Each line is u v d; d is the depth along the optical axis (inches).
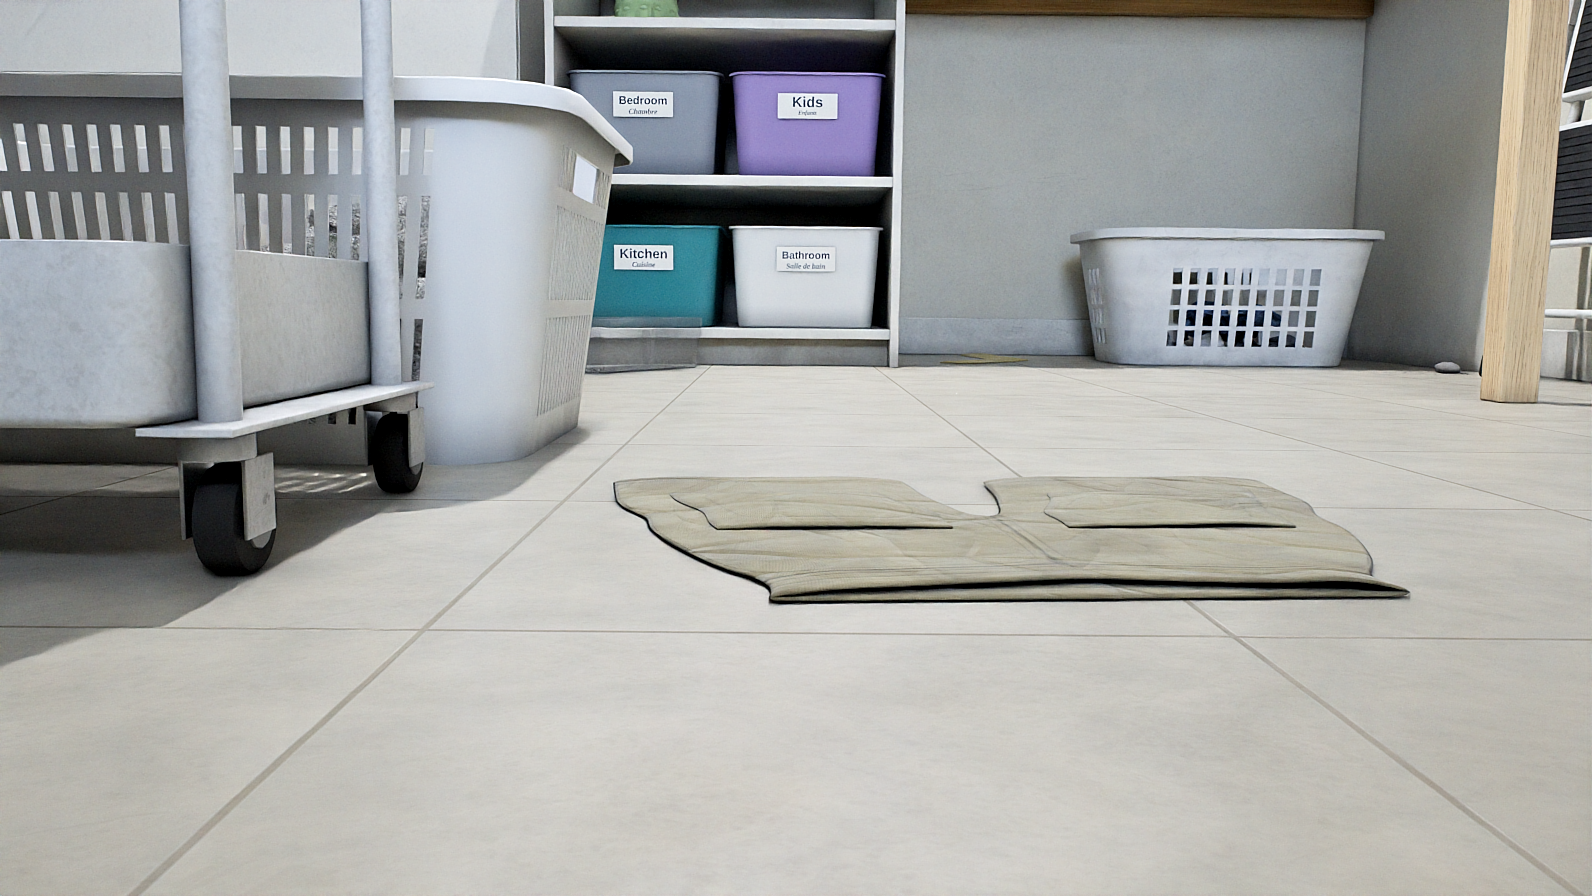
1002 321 115.91
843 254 93.28
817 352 94.60
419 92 33.57
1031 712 15.16
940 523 26.65
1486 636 18.86
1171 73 113.78
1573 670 17.14
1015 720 14.87
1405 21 105.98
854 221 114.66
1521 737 14.46
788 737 14.21
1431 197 101.45
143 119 34.37
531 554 24.17
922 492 32.48
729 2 112.33
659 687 15.99
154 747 13.71
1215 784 12.95
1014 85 113.84
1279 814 12.21
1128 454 41.05
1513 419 55.16
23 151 49.14
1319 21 113.30
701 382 74.23
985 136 114.36
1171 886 10.68
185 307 21.03
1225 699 15.74
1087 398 64.81
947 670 16.85
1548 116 62.73
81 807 12.09
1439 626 19.42
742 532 25.71
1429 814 12.24
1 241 19.48
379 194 29.73
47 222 35.03
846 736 14.27
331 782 12.77
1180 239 97.01
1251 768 13.41
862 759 13.56
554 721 14.67
